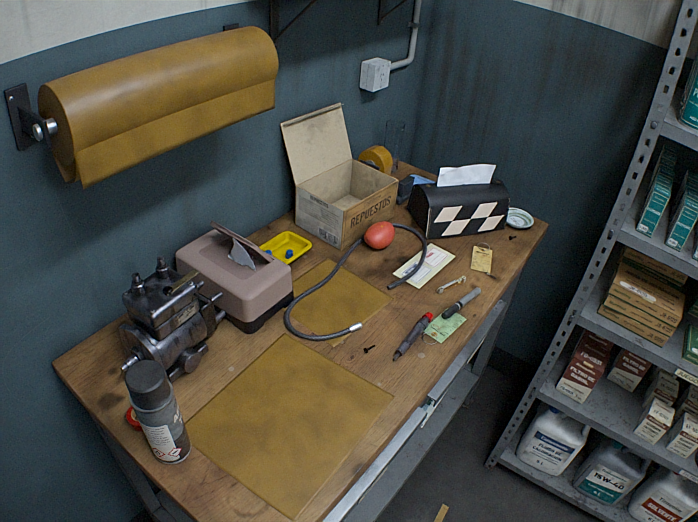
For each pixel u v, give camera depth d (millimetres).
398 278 1143
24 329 785
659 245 970
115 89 609
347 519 1327
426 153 1775
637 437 1242
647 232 988
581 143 1399
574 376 1313
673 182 1246
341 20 1148
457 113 1618
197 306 853
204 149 987
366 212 1219
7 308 739
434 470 1679
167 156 914
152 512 1275
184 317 832
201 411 820
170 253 1035
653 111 838
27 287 761
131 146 670
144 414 639
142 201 910
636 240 990
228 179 1087
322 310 1042
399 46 1419
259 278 964
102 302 926
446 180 1252
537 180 1554
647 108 1216
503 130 1544
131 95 628
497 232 1327
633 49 1161
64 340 877
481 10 1382
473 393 1857
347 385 893
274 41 992
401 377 916
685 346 1073
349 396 874
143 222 935
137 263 966
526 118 1474
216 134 995
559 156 1466
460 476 1663
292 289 1037
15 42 567
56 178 730
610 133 1325
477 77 1508
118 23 694
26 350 804
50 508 996
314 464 761
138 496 1235
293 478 738
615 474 1369
